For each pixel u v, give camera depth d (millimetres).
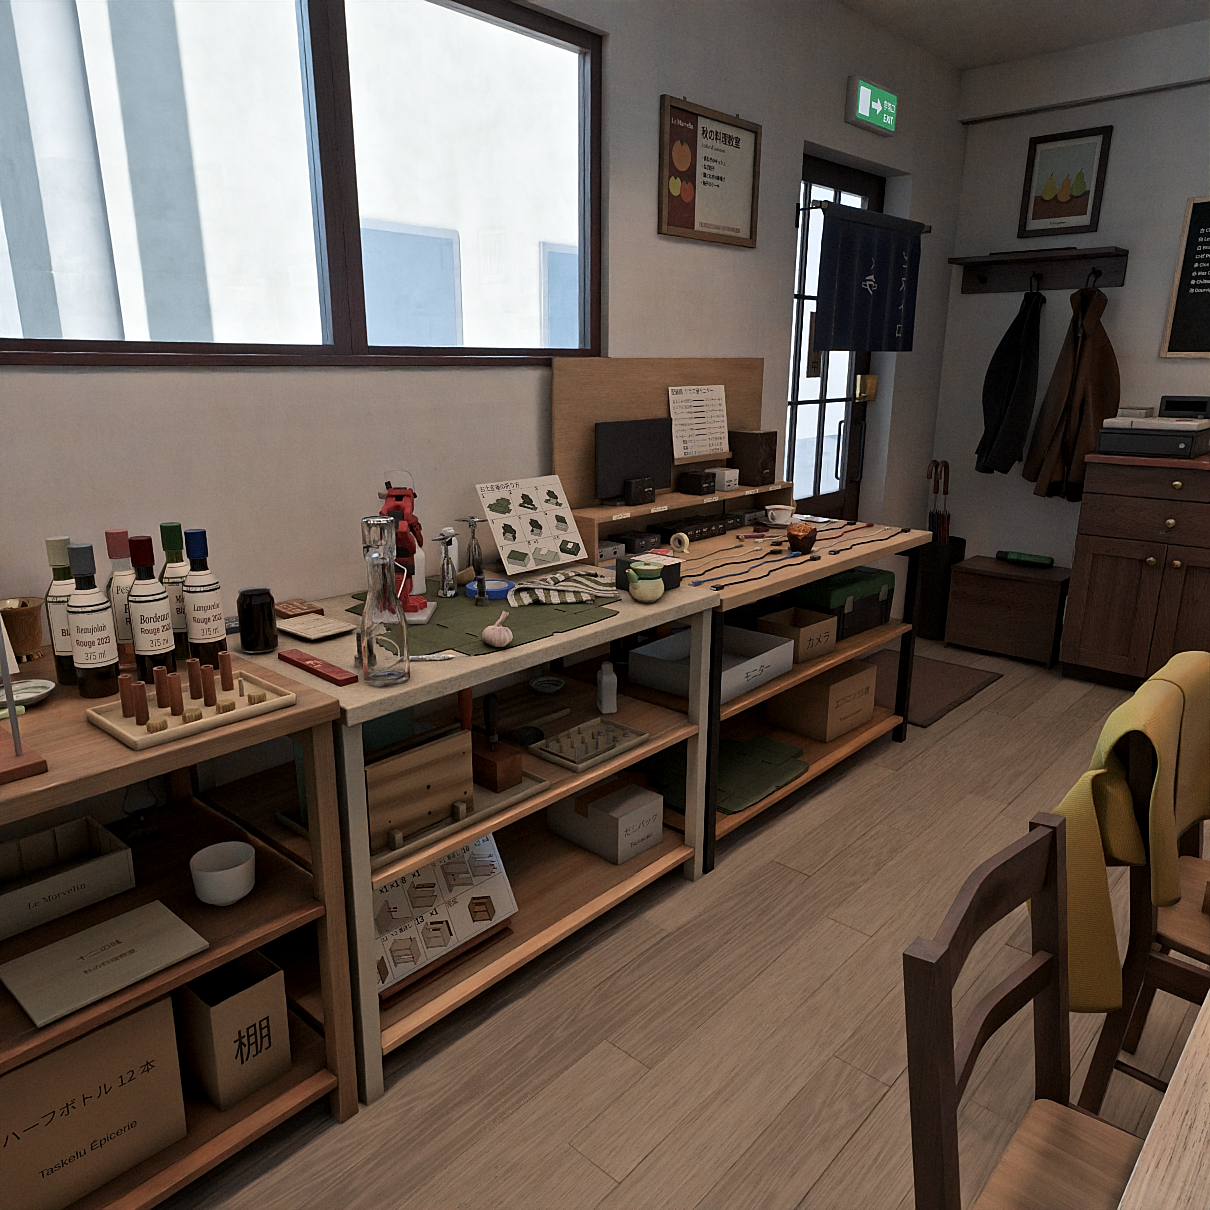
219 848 1599
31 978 1365
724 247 3059
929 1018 859
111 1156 1448
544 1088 1761
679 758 2922
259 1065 1618
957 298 4379
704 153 2887
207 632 1585
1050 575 4110
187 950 1425
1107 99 3791
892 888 2421
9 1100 1324
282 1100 1603
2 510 1659
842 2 3290
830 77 3337
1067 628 3922
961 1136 1666
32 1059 1341
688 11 2734
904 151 3831
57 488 1717
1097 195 3915
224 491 1948
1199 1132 775
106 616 1461
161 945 1437
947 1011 872
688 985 2044
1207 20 3505
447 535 2135
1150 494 3628
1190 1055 858
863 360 4162
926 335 4297
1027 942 2209
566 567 2491
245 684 1528
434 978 1896
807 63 3218
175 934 1463
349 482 2166
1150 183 3806
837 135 3439
